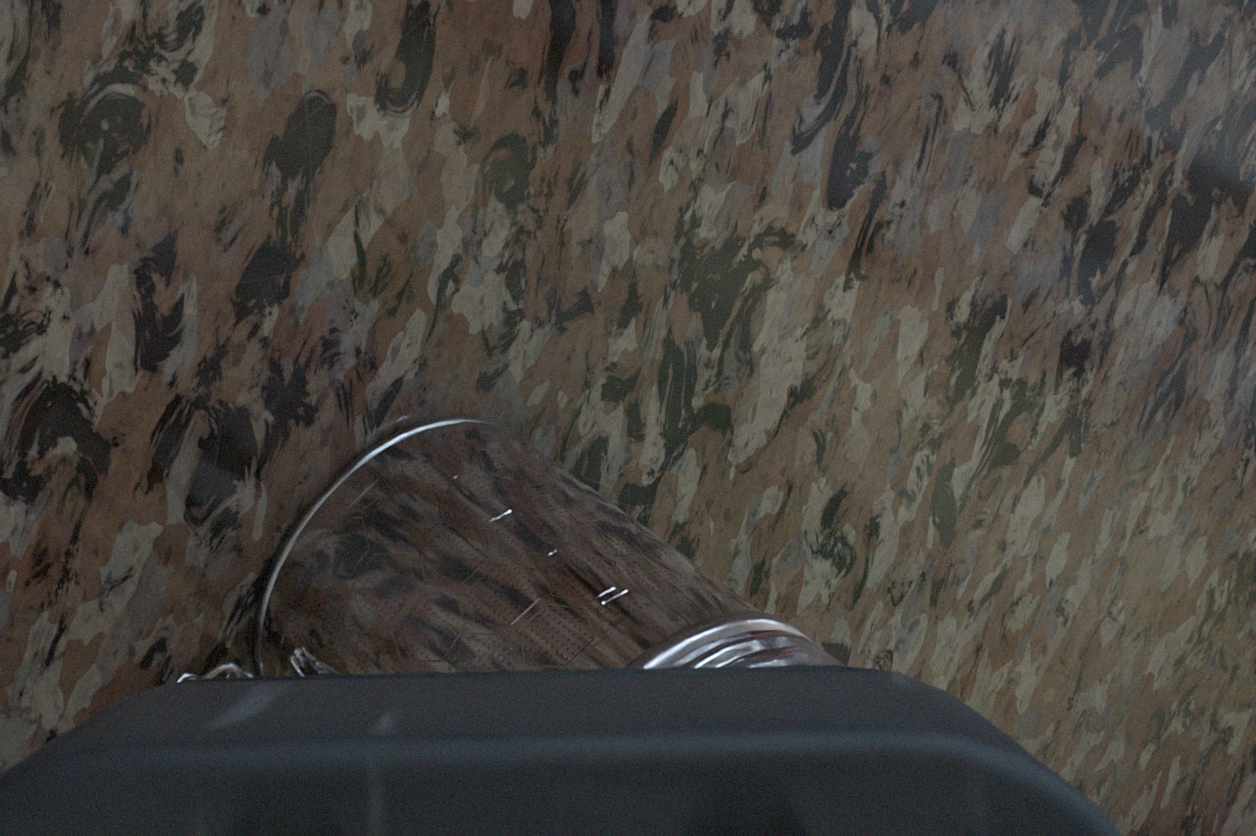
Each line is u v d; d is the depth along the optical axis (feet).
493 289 1.011
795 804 0.325
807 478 1.189
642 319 1.072
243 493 0.976
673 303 1.079
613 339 1.066
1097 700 1.441
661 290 1.071
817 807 0.325
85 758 0.325
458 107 0.958
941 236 1.172
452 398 1.023
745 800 0.326
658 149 1.034
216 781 0.324
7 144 0.846
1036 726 1.412
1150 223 1.270
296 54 0.902
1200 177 1.280
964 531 1.287
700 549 1.163
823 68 1.074
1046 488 1.316
